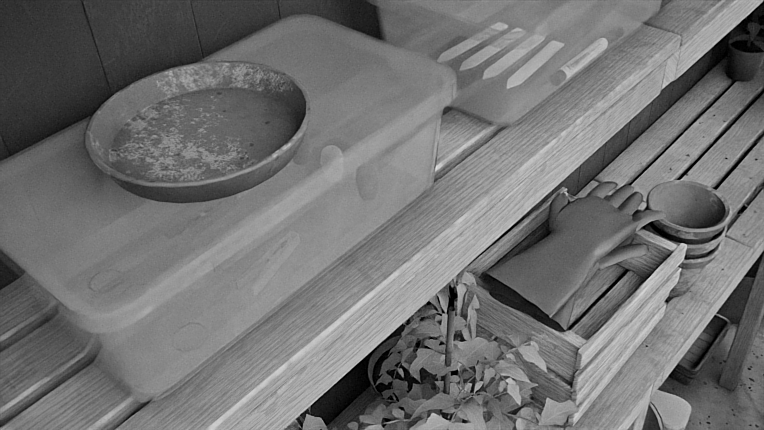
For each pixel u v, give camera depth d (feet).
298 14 2.537
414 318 3.093
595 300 4.417
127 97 2.077
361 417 2.779
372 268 2.192
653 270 4.041
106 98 2.231
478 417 2.572
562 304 3.524
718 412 6.844
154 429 1.825
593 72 2.920
